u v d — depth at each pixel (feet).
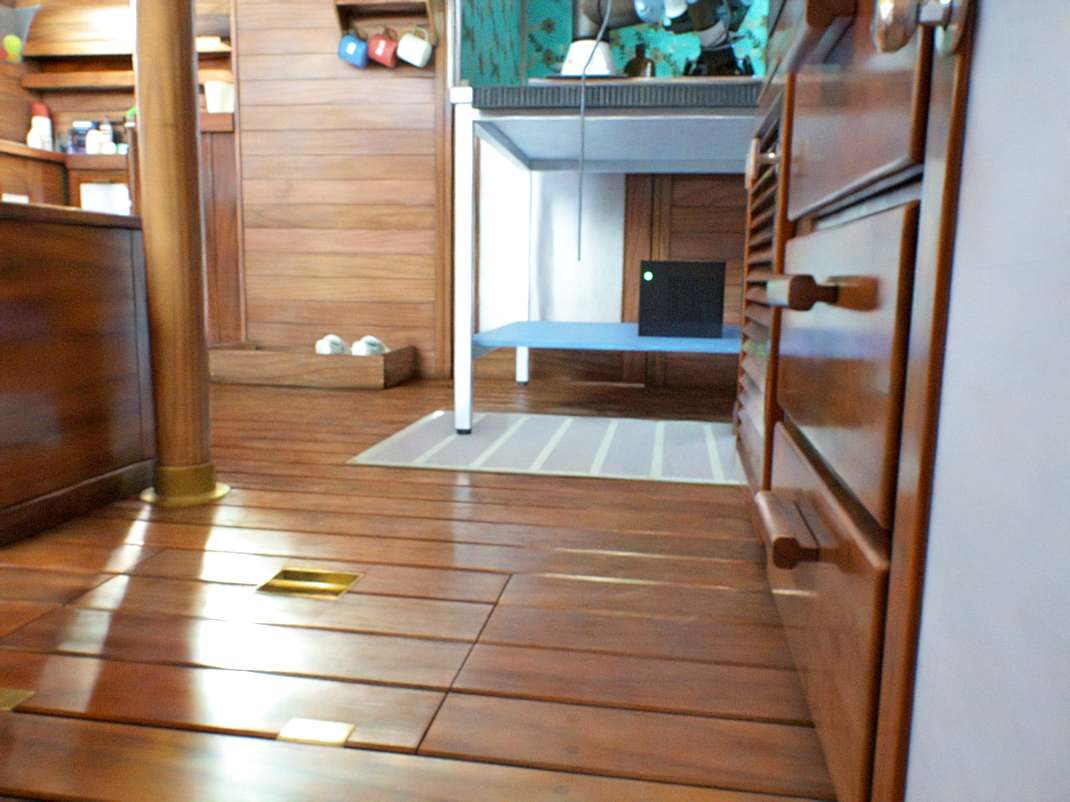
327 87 10.011
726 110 6.053
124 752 2.242
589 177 9.725
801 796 2.125
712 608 3.295
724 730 2.408
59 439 4.210
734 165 9.072
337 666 2.755
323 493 4.903
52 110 16.169
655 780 2.180
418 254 10.166
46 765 2.177
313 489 4.977
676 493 5.034
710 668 2.786
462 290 6.493
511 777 2.162
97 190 14.218
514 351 10.123
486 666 2.771
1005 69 0.949
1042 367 0.823
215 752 2.249
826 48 1.938
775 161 2.900
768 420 2.959
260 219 10.376
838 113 1.848
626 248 9.744
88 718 2.433
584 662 2.813
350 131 10.044
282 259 10.406
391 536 4.116
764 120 3.495
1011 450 0.889
